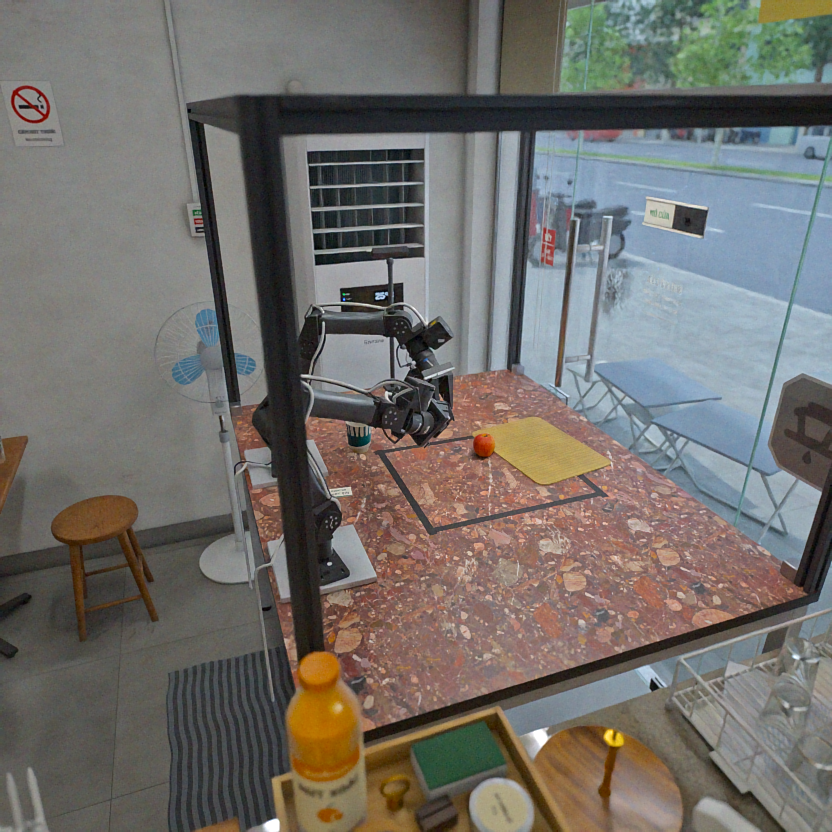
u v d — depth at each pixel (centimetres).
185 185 245.4
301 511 88.6
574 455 195.4
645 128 81.9
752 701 112.7
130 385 268.4
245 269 265.4
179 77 229.7
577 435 208.0
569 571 147.2
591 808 95.3
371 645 127.1
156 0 219.6
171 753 203.9
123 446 277.8
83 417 267.2
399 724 112.0
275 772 198.2
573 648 126.2
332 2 237.6
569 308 227.7
